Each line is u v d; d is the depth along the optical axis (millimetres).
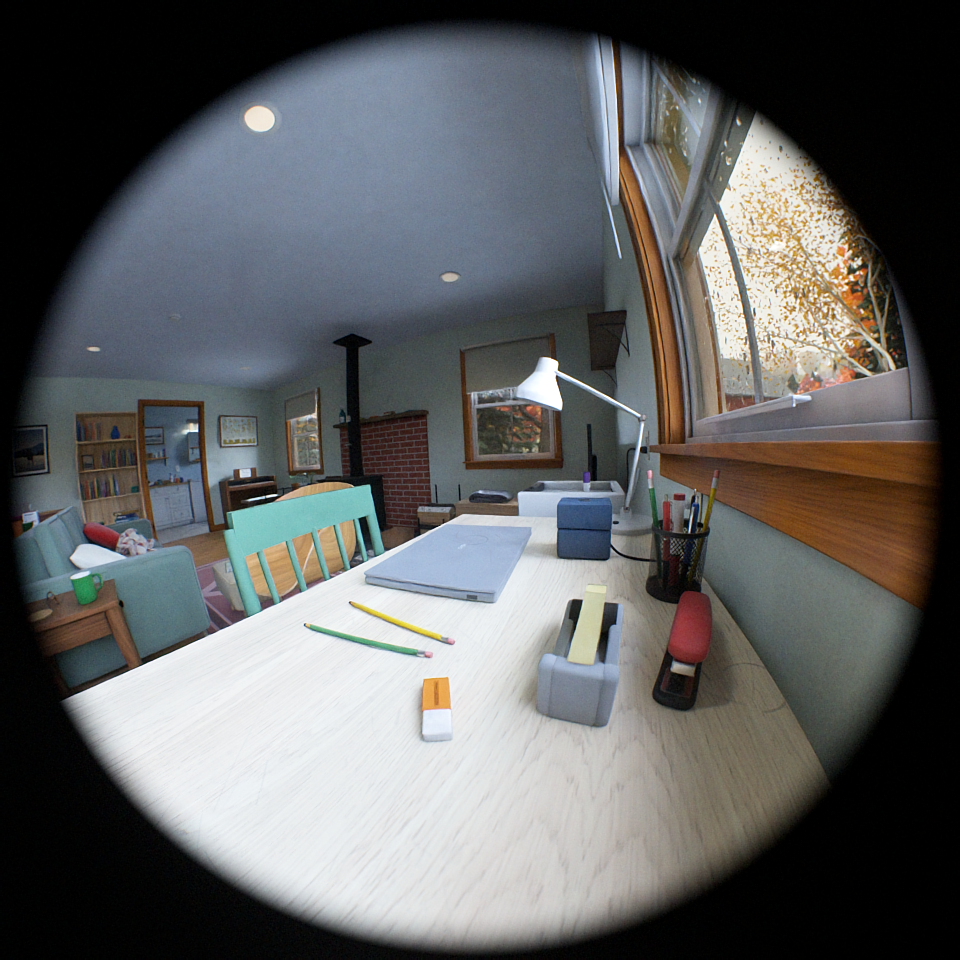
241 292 1614
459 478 3242
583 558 504
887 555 75
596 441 2626
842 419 157
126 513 2217
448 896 60
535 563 510
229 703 168
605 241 1380
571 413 2684
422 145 792
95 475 1922
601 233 1412
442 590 396
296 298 1935
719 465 362
